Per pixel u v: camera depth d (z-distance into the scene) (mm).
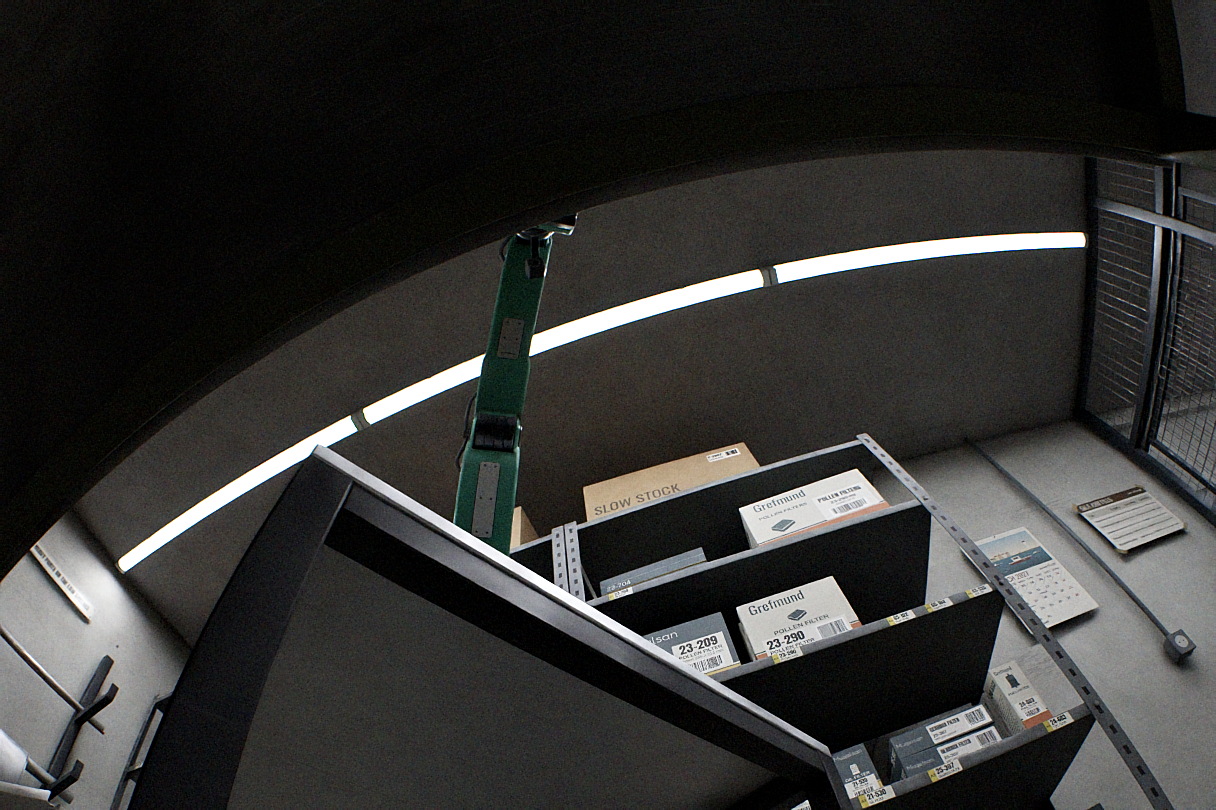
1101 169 1414
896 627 1189
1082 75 229
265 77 183
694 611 1547
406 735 481
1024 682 1036
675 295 1705
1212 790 1076
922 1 204
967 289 1827
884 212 1597
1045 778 1074
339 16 170
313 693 426
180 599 2114
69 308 230
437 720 474
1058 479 2046
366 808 552
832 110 242
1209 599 1448
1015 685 1038
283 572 232
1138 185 1441
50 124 120
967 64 239
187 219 231
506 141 264
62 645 1502
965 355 2036
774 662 1202
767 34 230
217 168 216
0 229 151
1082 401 2193
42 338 232
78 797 1407
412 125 241
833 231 1640
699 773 604
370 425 1801
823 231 1638
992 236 1641
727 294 1770
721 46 235
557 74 237
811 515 1544
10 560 337
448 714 472
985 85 250
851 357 1999
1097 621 1555
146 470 1670
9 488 294
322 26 171
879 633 1192
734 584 1506
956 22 214
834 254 1681
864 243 1679
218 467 1773
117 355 273
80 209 184
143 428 320
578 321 1723
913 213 1601
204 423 1639
